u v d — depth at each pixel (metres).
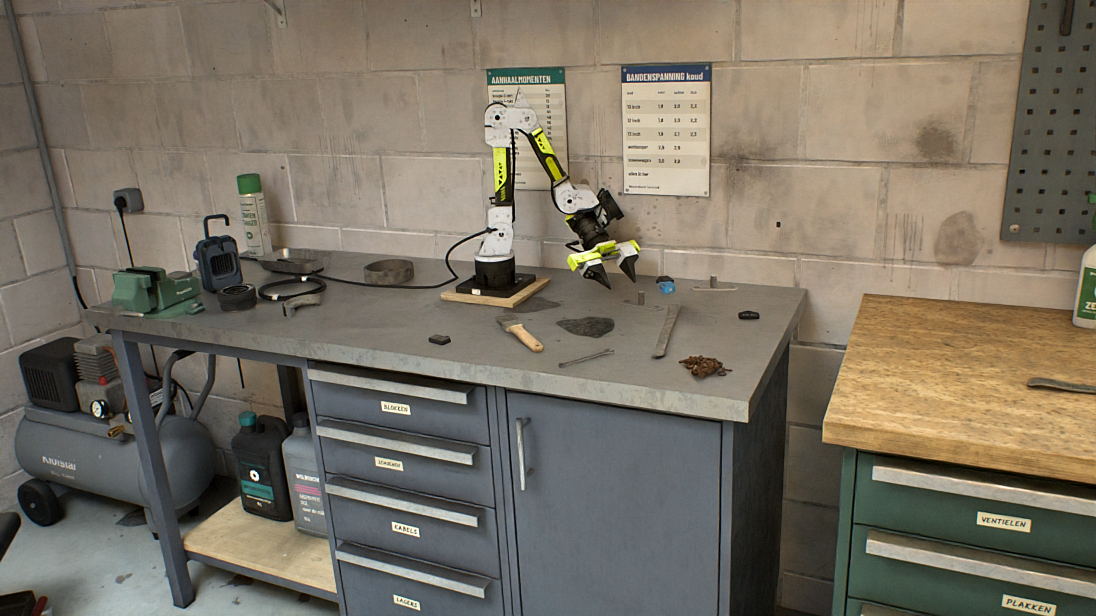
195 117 2.531
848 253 1.851
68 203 2.901
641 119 1.948
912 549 1.311
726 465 1.473
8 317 2.824
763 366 1.514
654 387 1.454
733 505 1.506
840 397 1.380
